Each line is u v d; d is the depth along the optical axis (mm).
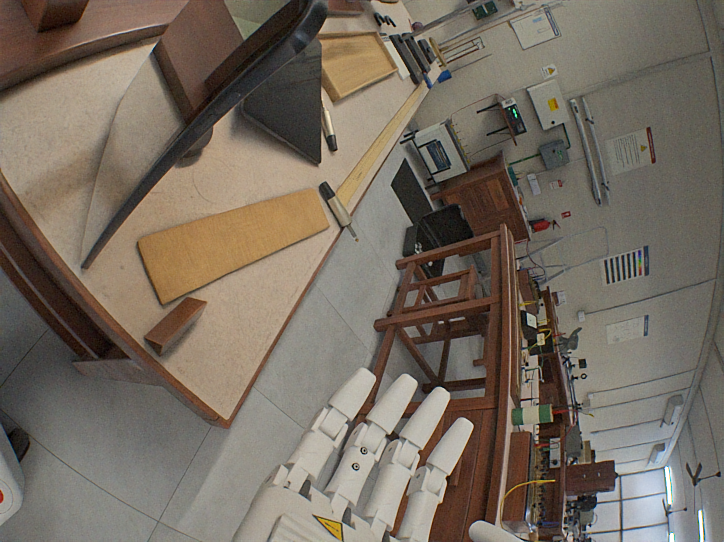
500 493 856
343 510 109
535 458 966
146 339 232
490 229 3361
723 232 2622
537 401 1703
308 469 115
